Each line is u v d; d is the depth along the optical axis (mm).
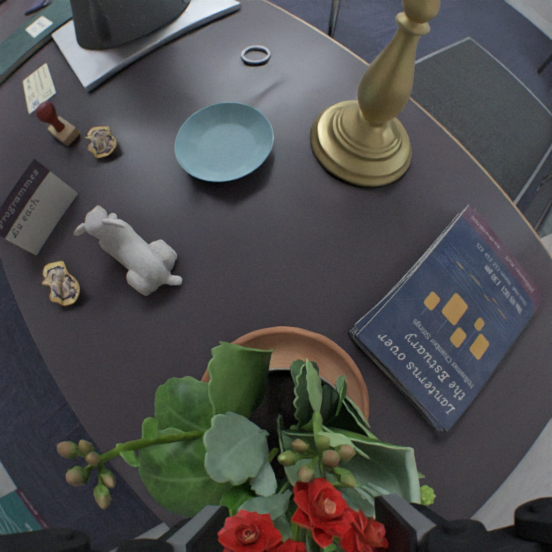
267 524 60
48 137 340
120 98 355
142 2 319
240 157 331
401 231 322
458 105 1476
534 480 235
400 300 276
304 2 1662
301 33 392
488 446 270
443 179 339
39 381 1076
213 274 305
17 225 264
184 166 309
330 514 64
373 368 289
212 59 373
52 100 357
